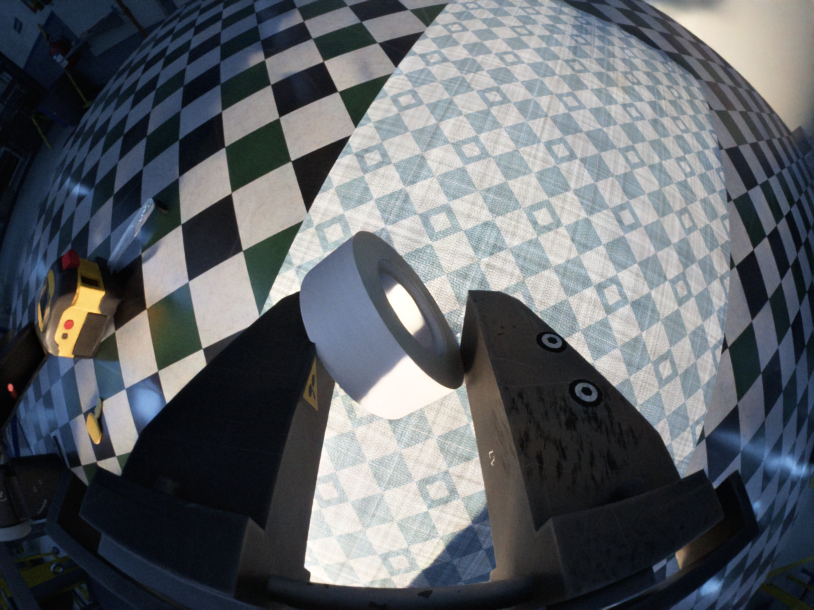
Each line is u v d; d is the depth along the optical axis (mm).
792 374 132
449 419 159
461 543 147
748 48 126
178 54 243
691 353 151
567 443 52
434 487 154
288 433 54
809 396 120
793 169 160
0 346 75
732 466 133
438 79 193
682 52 196
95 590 327
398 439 159
